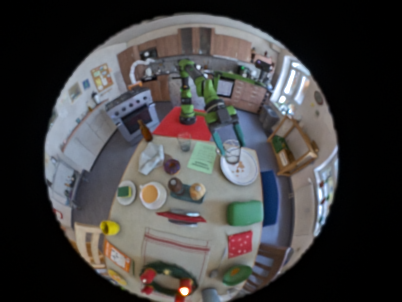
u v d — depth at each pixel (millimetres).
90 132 1111
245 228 331
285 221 767
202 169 507
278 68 870
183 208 402
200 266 239
